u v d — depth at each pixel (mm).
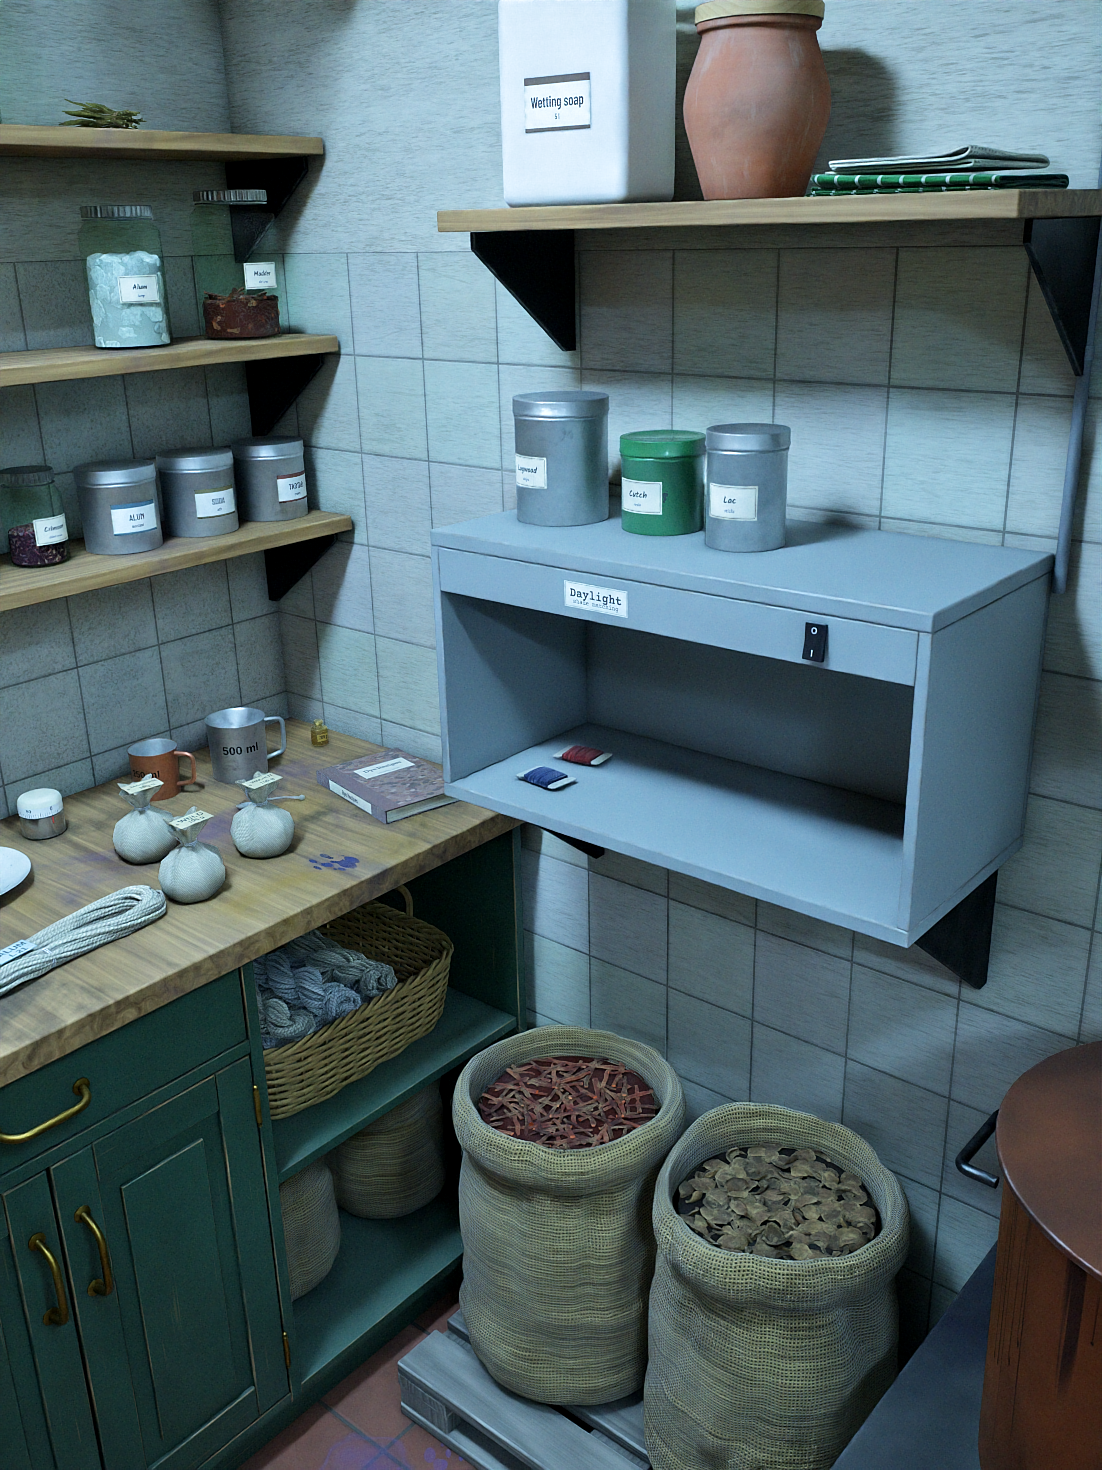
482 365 1913
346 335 2075
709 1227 1667
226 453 2030
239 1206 1792
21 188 1878
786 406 1619
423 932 2227
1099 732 1484
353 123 1941
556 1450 1850
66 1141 1556
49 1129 1486
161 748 2121
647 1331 1892
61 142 1676
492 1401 1930
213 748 2127
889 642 1282
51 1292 1584
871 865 1505
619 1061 2004
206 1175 1737
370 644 2248
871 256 1498
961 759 1373
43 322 1943
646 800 1689
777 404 1626
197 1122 1713
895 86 1428
